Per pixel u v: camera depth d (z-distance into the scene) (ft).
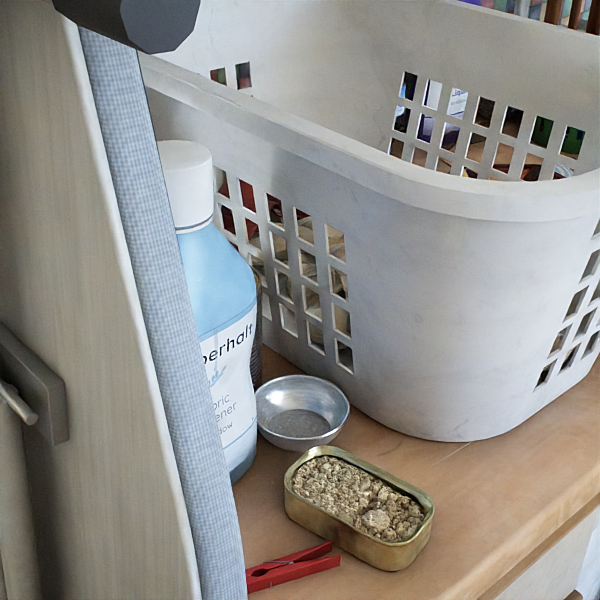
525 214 1.633
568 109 2.613
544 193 1.617
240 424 2.022
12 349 1.592
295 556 1.882
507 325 1.944
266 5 3.076
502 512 2.052
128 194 1.214
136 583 1.546
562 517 2.138
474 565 1.915
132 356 1.287
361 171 1.749
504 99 2.768
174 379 1.284
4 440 1.597
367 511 1.983
